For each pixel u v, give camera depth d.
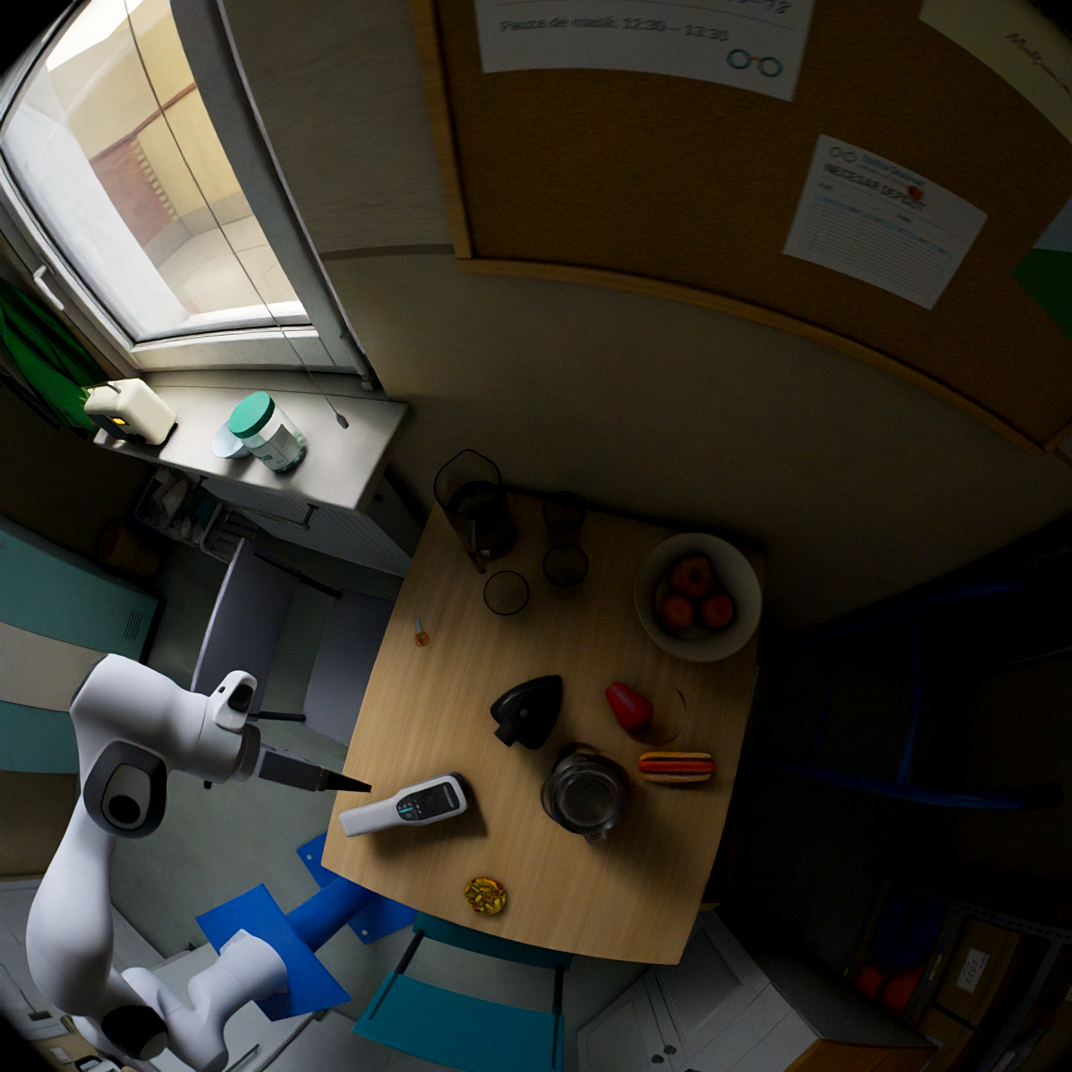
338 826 0.523
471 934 0.653
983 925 0.384
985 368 0.223
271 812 1.100
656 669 0.631
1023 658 0.801
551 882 0.499
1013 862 0.534
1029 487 0.310
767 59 0.103
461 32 0.118
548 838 0.529
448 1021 0.388
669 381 0.421
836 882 0.973
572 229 0.270
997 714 0.930
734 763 0.566
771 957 0.688
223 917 0.474
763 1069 0.288
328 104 0.169
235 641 0.633
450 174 0.229
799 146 0.152
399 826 0.530
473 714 0.606
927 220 0.150
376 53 0.131
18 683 0.550
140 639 1.214
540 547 0.714
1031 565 0.428
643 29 0.107
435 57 0.134
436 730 0.595
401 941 0.936
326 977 0.450
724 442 0.488
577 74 0.146
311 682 0.884
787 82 0.113
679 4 0.084
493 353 0.448
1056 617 0.533
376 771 0.565
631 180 0.218
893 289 0.215
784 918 0.939
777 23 0.076
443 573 0.697
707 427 0.473
